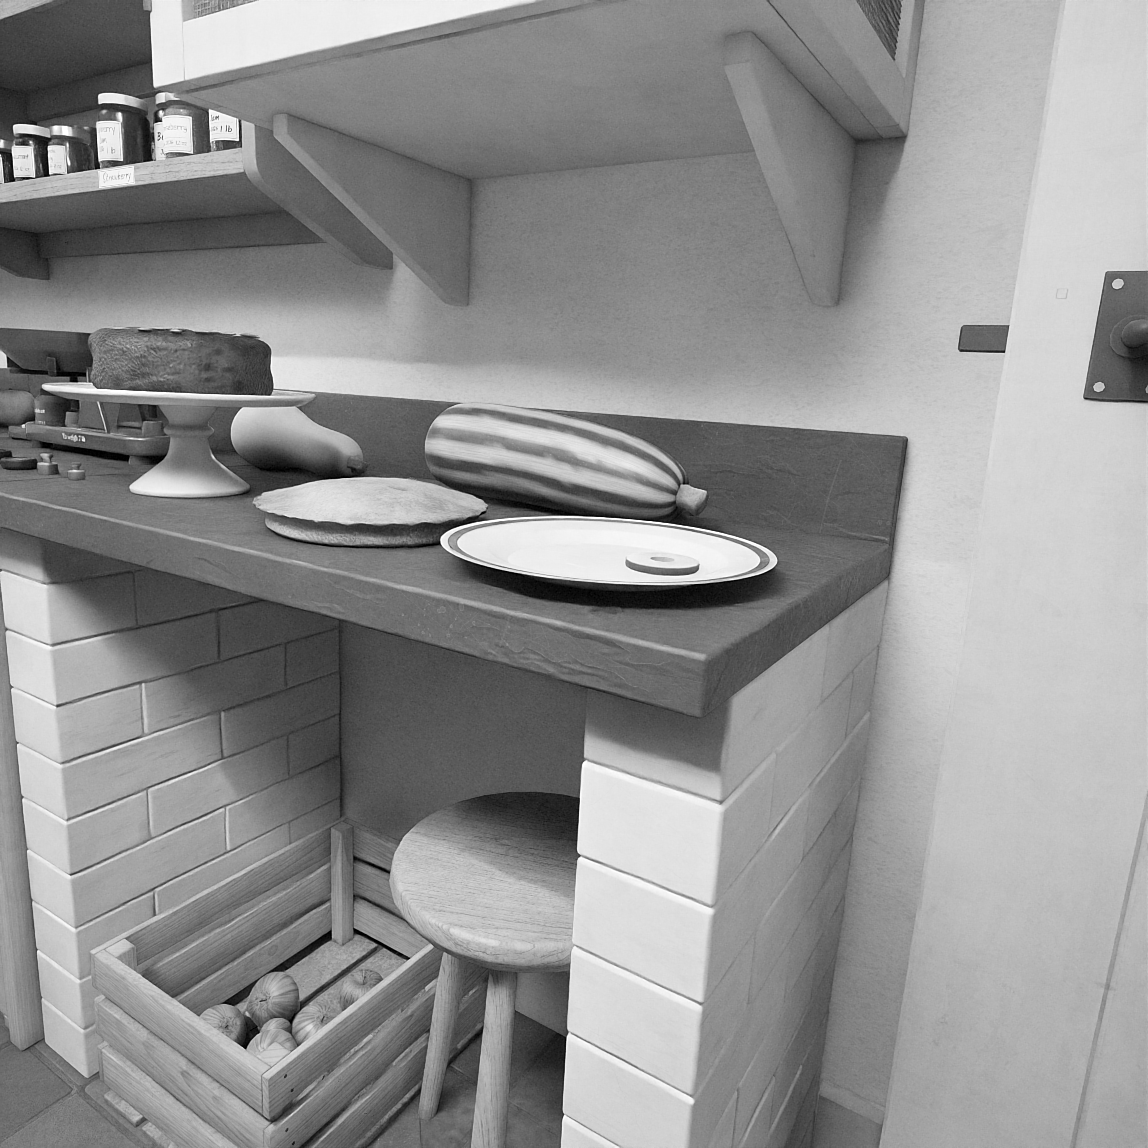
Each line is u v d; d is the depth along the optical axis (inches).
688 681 19.07
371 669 53.56
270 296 53.19
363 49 26.80
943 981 29.38
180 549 28.80
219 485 37.11
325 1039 37.01
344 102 32.00
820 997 37.43
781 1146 34.94
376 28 25.74
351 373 50.46
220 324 56.20
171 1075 38.72
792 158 27.78
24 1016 45.53
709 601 23.48
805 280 33.06
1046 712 26.32
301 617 51.48
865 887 38.25
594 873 23.91
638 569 25.82
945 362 33.13
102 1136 41.05
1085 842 26.30
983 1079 29.16
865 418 35.08
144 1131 41.06
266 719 50.40
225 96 32.05
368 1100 40.31
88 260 63.19
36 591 38.81
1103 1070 27.05
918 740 35.97
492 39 25.25
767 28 23.46
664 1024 23.42
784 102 26.44
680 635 20.14
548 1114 43.60
